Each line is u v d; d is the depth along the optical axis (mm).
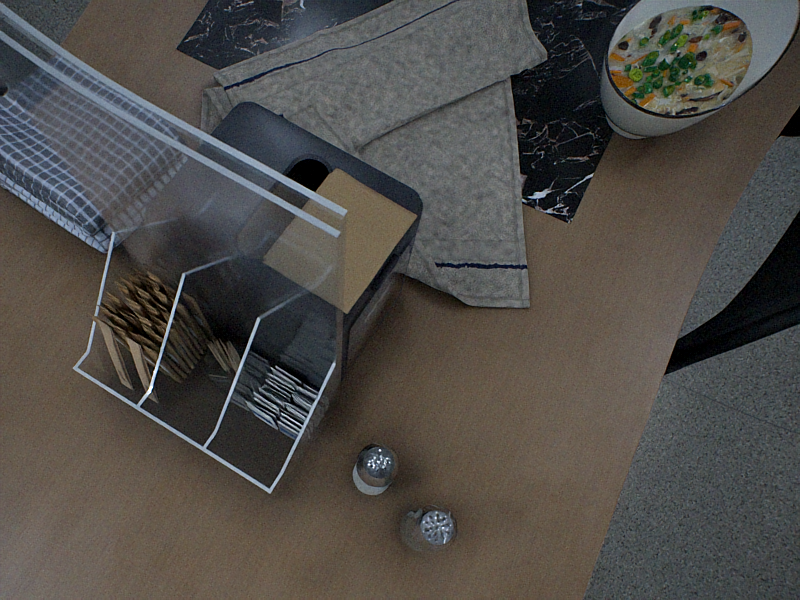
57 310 530
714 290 1371
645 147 596
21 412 500
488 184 575
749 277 1381
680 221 569
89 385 508
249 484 483
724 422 1270
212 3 646
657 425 1266
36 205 555
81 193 486
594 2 648
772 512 1212
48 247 551
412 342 526
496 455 494
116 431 496
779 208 1435
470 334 529
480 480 487
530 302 540
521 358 522
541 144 596
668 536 1192
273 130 413
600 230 565
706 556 1181
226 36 634
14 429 495
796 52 619
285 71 597
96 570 460
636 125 551
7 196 567
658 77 563
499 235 557
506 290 538
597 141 597
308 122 577
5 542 466
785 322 521
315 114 579
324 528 472
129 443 492
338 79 593
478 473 489
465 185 575
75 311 530
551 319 535
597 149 594
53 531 469
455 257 549
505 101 607
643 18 577
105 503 476
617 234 564
